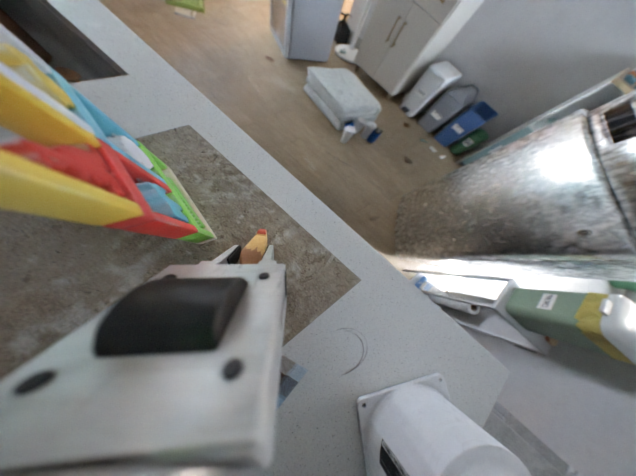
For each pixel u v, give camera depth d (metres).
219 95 1.268
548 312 0.519
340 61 1.730
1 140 0.053
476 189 0.797
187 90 0.246
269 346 0.058
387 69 1.530
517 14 1.136
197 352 0.055
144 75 0.236
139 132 0.214
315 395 0.183
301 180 1.239
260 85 1.390
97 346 0.051
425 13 1.169
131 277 0.172
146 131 0.216
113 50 0.235
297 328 0.195
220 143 0.236
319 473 0.166
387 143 1.566
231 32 1.473
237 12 1.560
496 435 0.253
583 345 0.489
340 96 1.285
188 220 0.152
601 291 1.735
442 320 0.245
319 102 1.413
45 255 0.161
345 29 1.695
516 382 0.601
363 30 1.704
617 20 0.962
